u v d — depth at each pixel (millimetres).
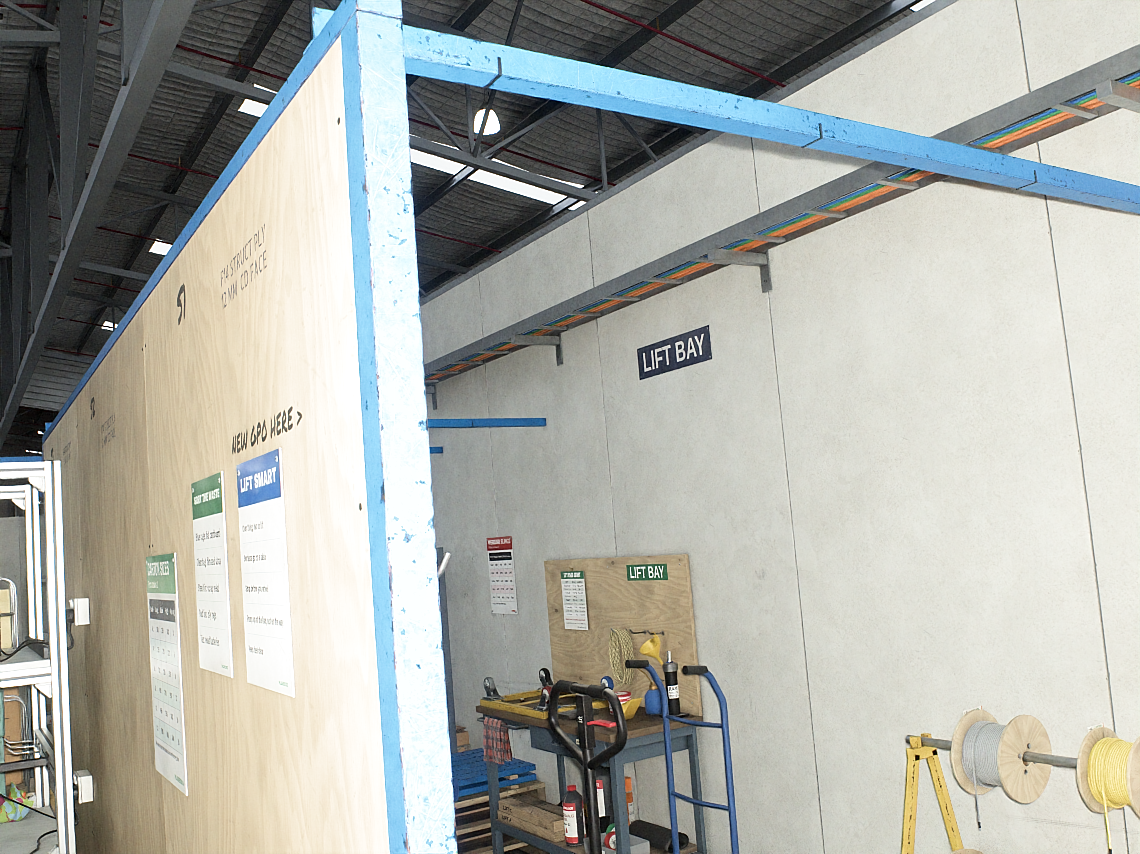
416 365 988
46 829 2920
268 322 1278
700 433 4163
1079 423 2776
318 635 1127
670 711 4168
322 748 1122
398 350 980
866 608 3429
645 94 1361
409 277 997
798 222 3525
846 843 3510
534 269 5283
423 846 927
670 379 4327
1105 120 2696
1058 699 2834
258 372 1320
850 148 1591
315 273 1120
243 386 1384
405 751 930
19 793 3085
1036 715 2892
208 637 1572
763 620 3858
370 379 980
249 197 1351
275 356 1253
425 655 953
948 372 3141
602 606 4747
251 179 1342
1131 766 2242
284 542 1221
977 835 3060
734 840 3542
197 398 1628
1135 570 2645
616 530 4680
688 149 4203
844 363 3502
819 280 3595
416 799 929
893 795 3335
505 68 1247
